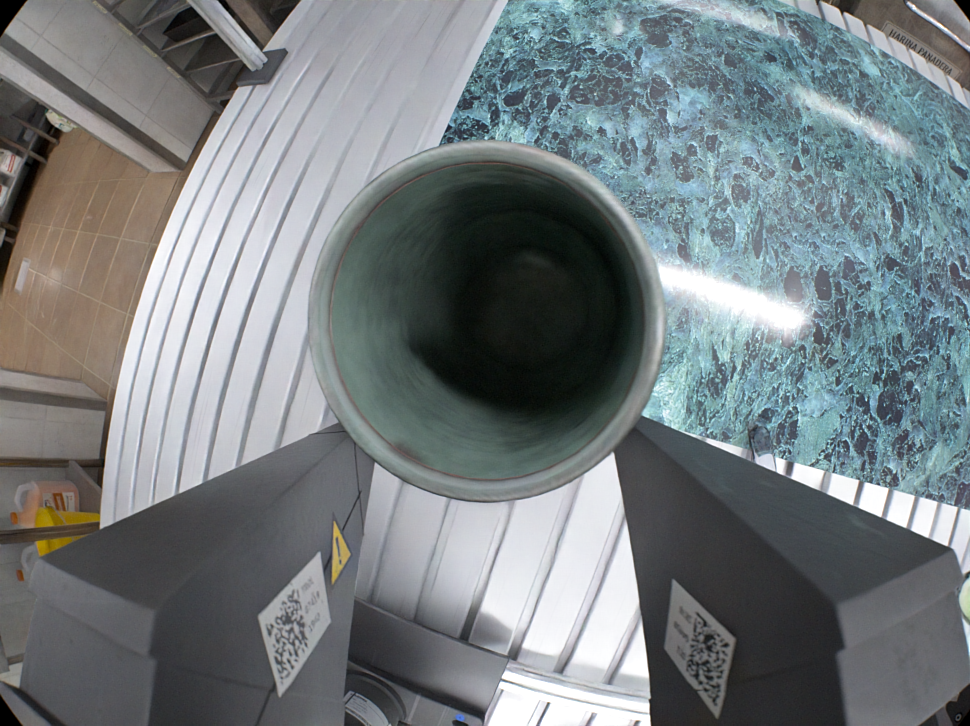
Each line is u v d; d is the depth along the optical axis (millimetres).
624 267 95
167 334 413
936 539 244
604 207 78
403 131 391
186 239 428
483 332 207
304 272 386
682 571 69
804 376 298
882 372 282
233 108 451
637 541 95
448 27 419
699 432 309
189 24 853
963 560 231
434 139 383
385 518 342
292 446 88
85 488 1051
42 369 1483
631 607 299
